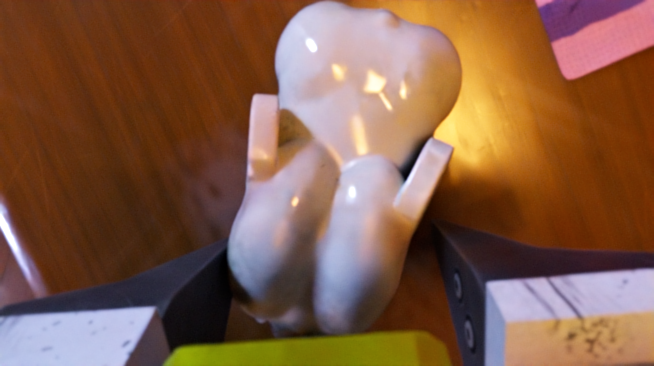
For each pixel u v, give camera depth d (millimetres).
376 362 54
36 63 218
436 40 136
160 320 91
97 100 218
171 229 224
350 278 122
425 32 136
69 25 214
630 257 92
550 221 210
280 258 123
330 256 125
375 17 134
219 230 222
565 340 76
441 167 121
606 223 208
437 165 121
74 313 91
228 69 211
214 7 208
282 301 128
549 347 77
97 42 214
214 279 125
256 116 123
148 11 210
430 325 221
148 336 86
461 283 107
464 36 201
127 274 229
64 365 78
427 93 131
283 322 135
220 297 129
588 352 77
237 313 228
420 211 121
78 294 104
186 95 214
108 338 83
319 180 125
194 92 214
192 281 109
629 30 195
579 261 93
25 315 97
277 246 123
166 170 220
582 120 203
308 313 131
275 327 138
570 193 207
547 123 204
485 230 213
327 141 131
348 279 123
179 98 215
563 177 207
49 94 219
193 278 110
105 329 85
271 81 210
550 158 206
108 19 212
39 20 215
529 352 77
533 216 210
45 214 228
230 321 228
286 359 56
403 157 137
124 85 216
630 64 198
